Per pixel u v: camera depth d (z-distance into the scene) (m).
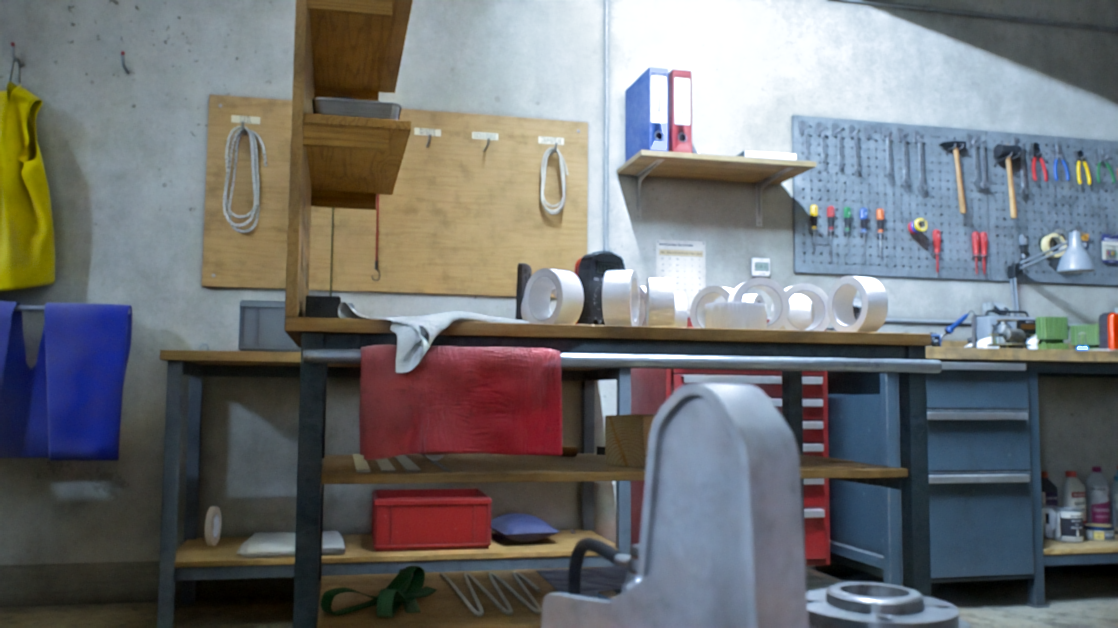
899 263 4.007
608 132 3.779
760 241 3.888
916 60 4.120
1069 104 4.280
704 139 3.869
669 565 0.543
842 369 1.602
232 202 3.424
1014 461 3.310
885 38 4.095
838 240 3.952
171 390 2.857
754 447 0.499
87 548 3.240
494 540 3.311
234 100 3.454
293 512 3.399
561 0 3.779
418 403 1.434
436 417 1.429
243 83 3.479
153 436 3.315
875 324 1.713
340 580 1.856
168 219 3.384
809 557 3.317
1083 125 4.288
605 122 3.759
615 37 3.818
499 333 1.516
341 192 1.976
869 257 3.977
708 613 0.516
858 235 3.974
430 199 3.585
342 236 3.501
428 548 3.082
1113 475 4.175
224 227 3.411
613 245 3.746
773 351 1.639
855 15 4.071
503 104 3.692
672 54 3.867
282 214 3.460
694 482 0.530
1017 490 3.303
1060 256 4.188
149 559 3.281
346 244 3.502
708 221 3.844
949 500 3.241
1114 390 4.211
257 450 3.388
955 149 4.069
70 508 3.238
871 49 4.075
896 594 0.741
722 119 3.894
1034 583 3.312
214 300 3.396
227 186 3.378
